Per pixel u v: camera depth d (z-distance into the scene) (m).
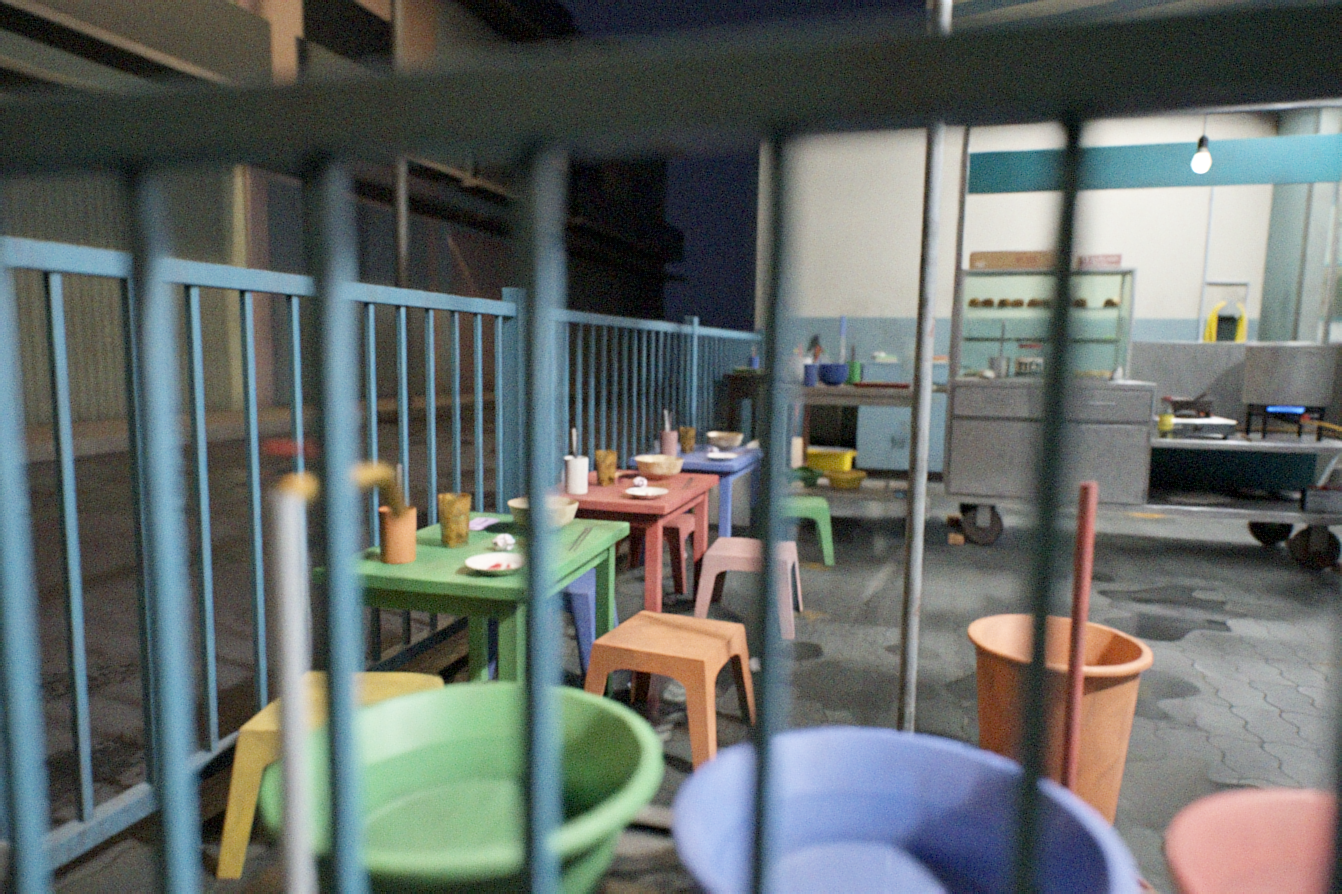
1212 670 2.567
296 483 0.618
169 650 0.554
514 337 2.788
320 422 0.500
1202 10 0.349
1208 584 3.552
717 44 0.403
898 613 3.067
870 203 6.612
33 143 0.521
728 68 0.403
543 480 0.466
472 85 0.439
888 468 6.333
